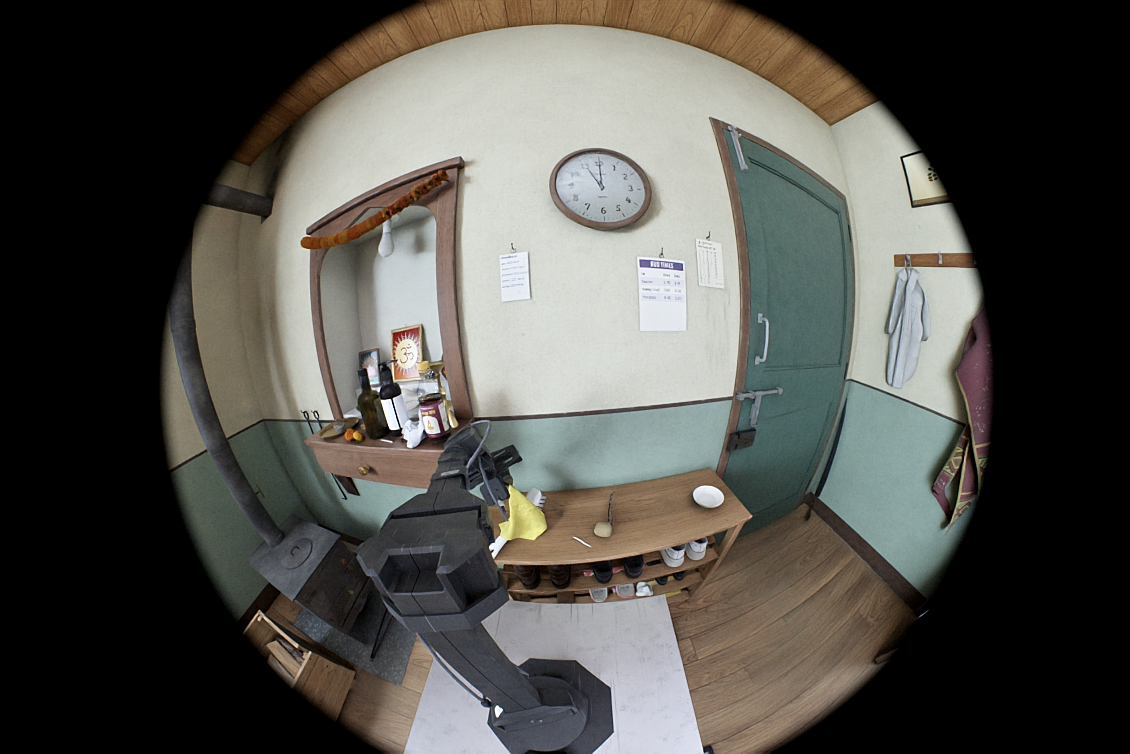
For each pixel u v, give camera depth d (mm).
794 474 929
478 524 151
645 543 522
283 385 553
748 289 601
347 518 806
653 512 631
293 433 627
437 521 147
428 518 151
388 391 491
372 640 386
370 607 548
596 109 396
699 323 635
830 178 426
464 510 179
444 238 491
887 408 521
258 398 540
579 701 126
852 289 609
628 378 669
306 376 563
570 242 548
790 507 1031
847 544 600
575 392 670
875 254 449
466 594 104
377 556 86
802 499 1046
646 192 479
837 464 848
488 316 590
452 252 507
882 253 405
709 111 381
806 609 427
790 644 318
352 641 328
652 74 323
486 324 596
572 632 290
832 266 584
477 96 335
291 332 497
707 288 604
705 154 456
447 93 307
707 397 710
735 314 633
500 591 114
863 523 541
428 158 407
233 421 360
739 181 479
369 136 312
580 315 609
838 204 466
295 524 475
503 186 478
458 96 322
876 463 556
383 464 493
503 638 266
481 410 666
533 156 452
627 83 348
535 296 585
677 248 565
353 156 329
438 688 131
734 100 342
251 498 280
